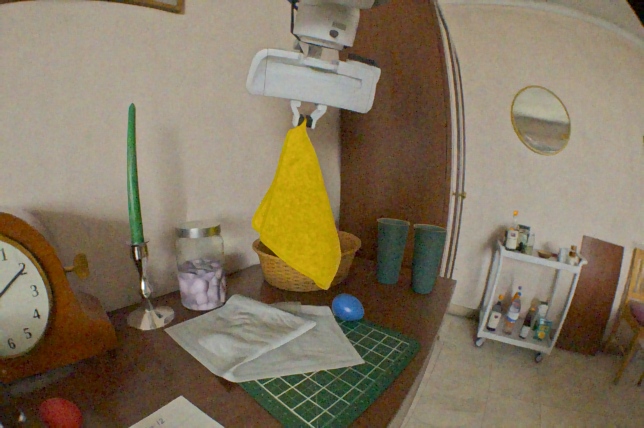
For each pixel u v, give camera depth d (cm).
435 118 65.5
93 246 40.9
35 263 21.6
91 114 35.4
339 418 22.7
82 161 36.5
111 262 43.9
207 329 39.5
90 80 33.2
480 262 169.7
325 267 42.1
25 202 30.1
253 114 62.0
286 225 42.4
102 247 42.2
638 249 50.0
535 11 69.6
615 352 63.9
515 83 115.2
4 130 24.2
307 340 36.5
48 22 22.4
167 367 30.4
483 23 112.3
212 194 58.3
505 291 155.8
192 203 55.0
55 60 27.0
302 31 27.5
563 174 106.0
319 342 36.1
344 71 32.5
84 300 32.4
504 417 79.5
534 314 136.6
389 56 69.0
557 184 111.8
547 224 123.6
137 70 39.0
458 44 136.5
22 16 17.7
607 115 57.2
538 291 133.7
